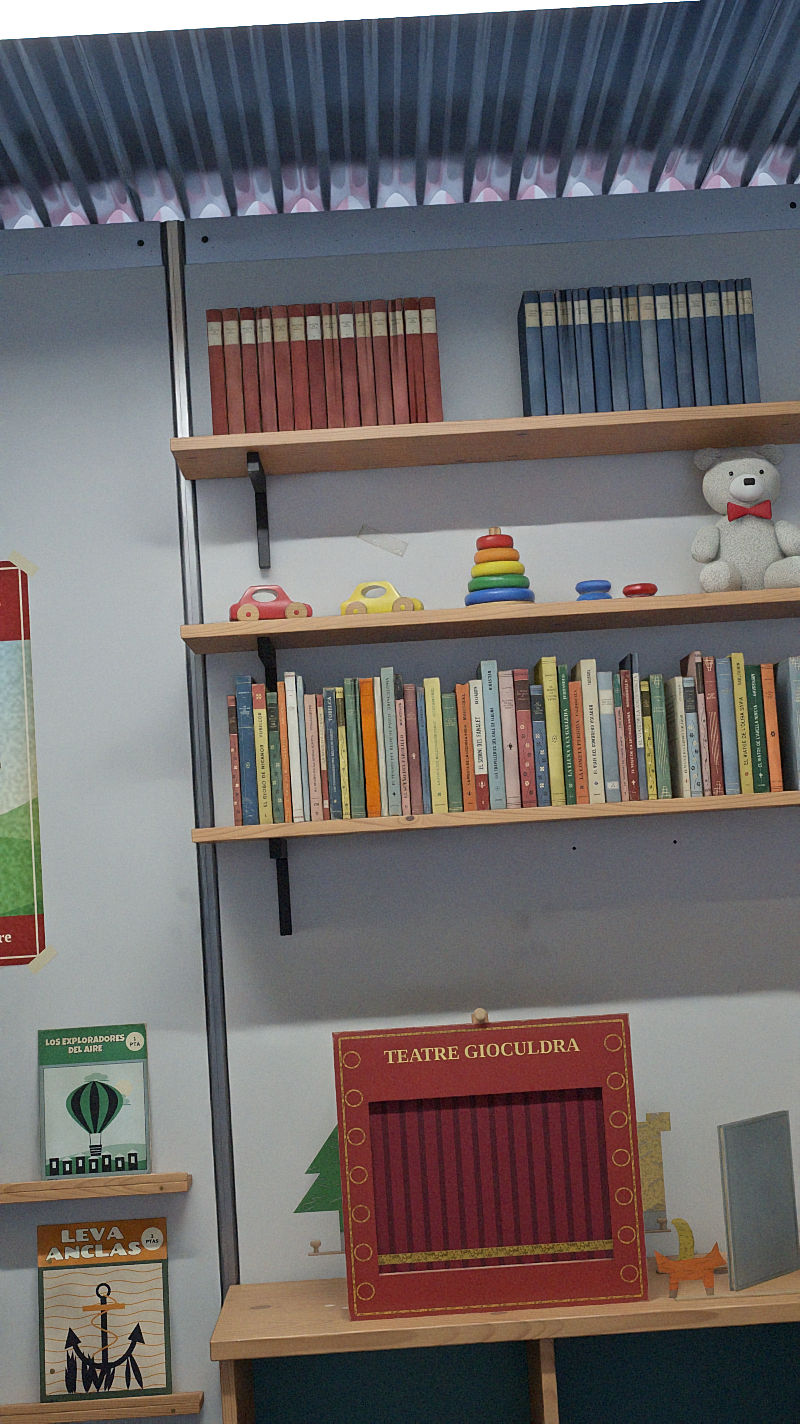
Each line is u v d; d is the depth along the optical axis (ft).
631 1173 9.206
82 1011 10.273
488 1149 9.238
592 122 10.005
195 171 10.261
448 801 9.733
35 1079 10.242
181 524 10.494
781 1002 10.322
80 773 10.371
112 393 10.535
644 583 10.081
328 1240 10.196
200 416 10.531
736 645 10.469
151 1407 9.886
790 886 10.371
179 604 10.449
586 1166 9.238
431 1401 10.026
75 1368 9.992
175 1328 10.151
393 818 9.587
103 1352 10.010
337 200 10.680
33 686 10.405
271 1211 10.204
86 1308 10.061
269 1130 10.236
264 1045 10.271
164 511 10.488
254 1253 10.186
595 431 9.889
